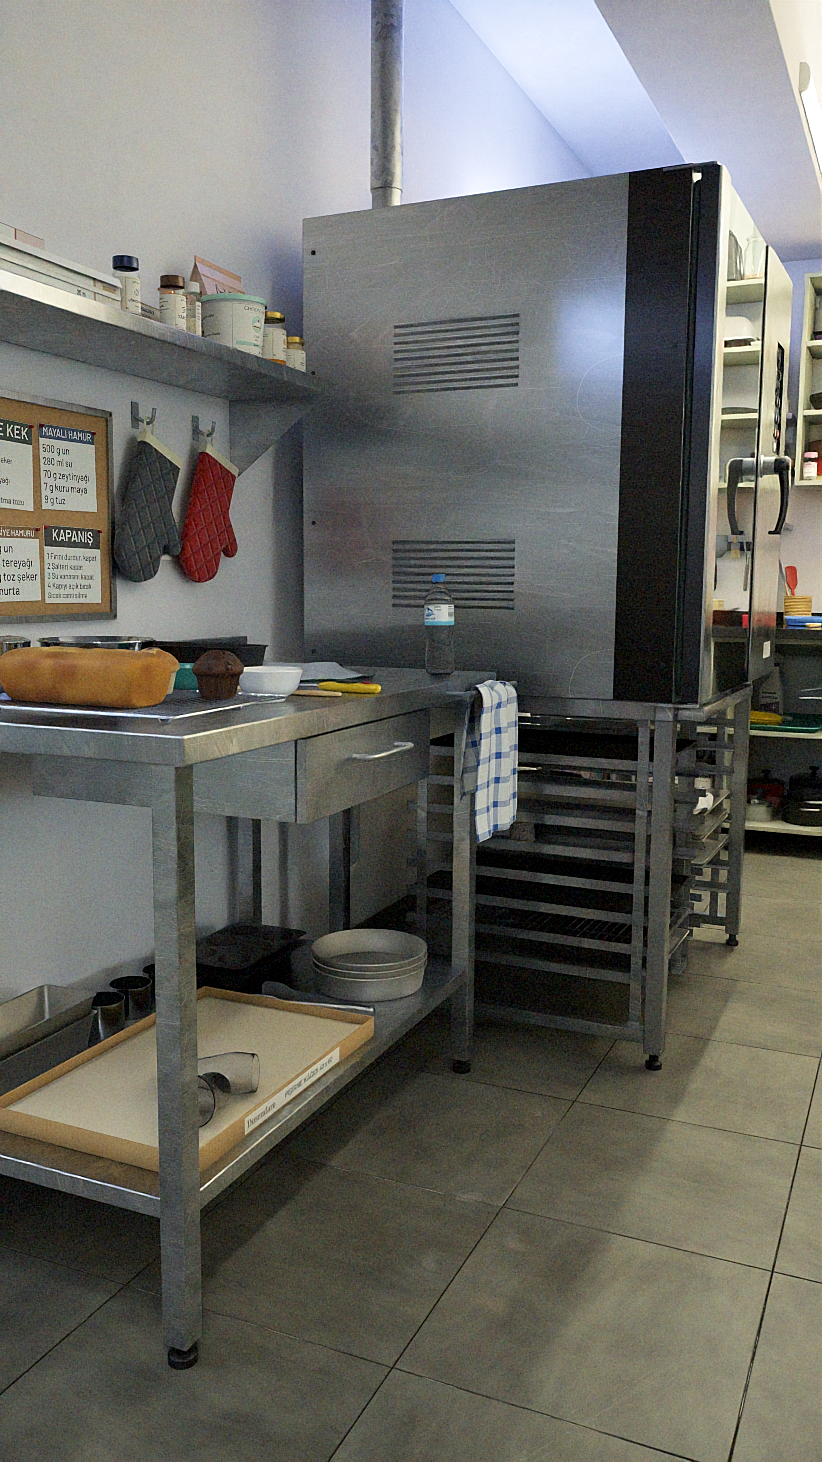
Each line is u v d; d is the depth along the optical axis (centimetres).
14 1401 151.4
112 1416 148.8
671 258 232.5
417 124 342.8
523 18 369.7
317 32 286.6
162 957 150.7
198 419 249.8
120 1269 180.4
